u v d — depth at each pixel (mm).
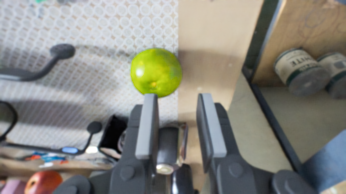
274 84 1026
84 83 227
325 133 832
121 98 249
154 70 159
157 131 91
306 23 764
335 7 719
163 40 186
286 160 655
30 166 405
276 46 842
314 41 829
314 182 611
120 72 215
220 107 89
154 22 172
